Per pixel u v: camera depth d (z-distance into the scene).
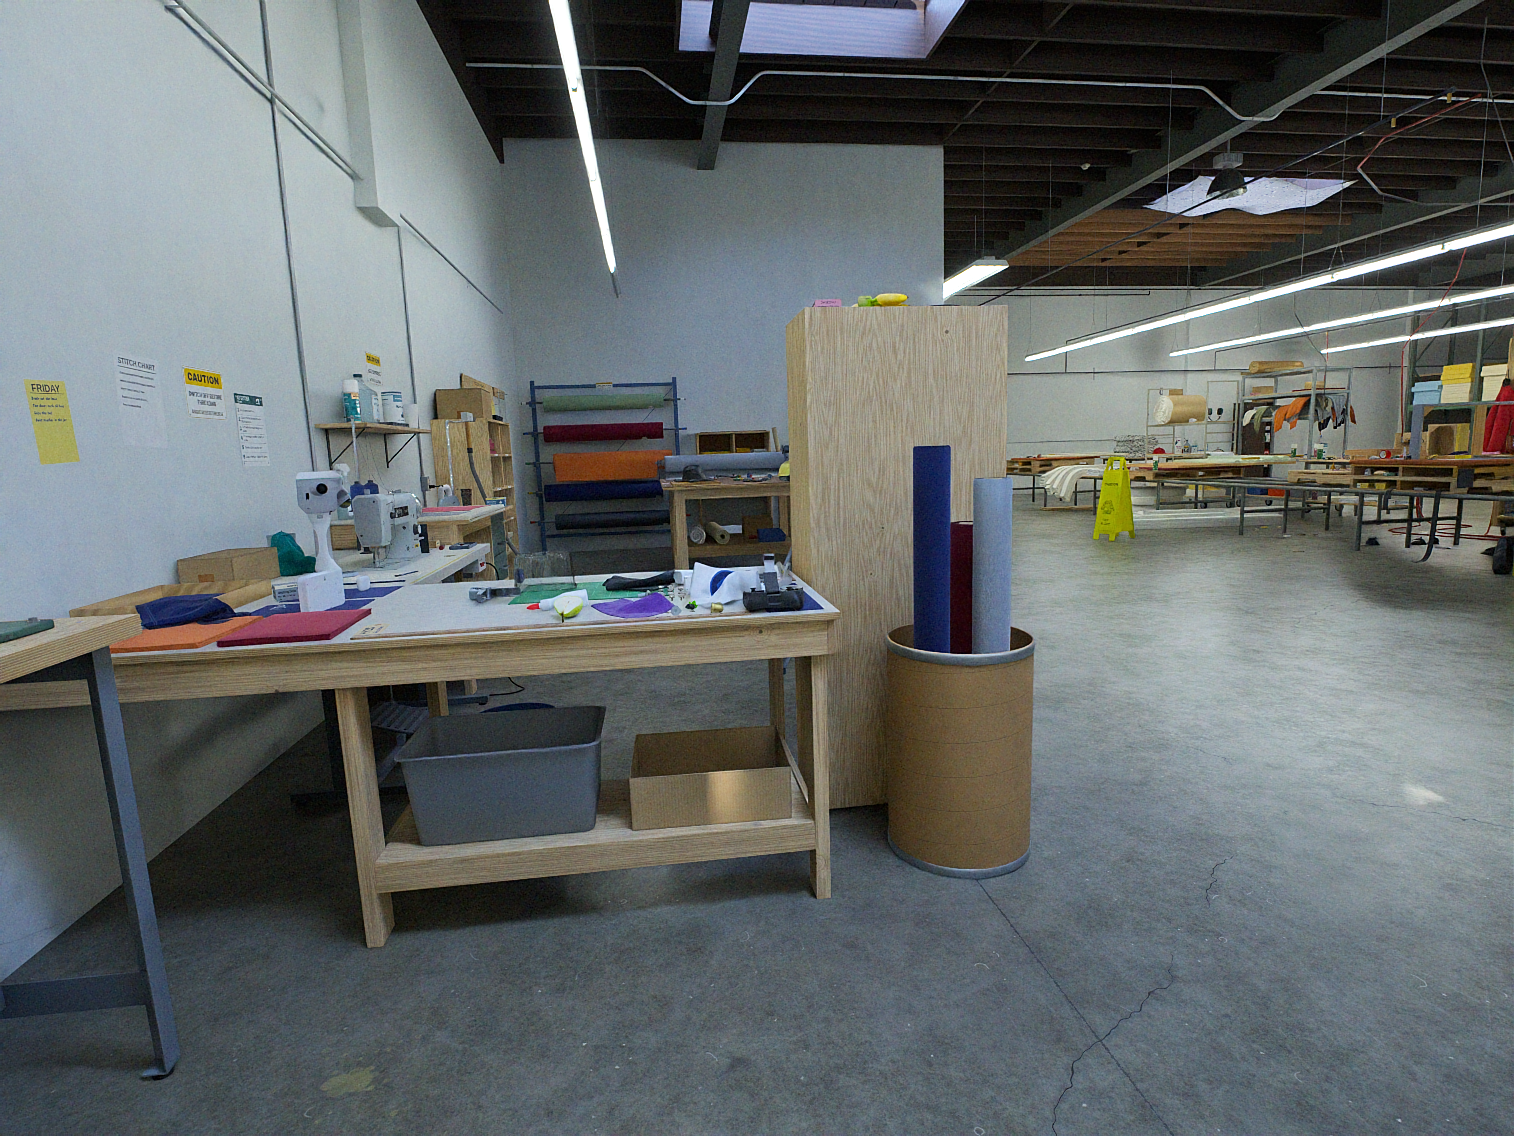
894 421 2.276
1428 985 1.573
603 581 2.410
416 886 1.825
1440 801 2.356
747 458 8.459
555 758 1.870
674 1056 1.470
